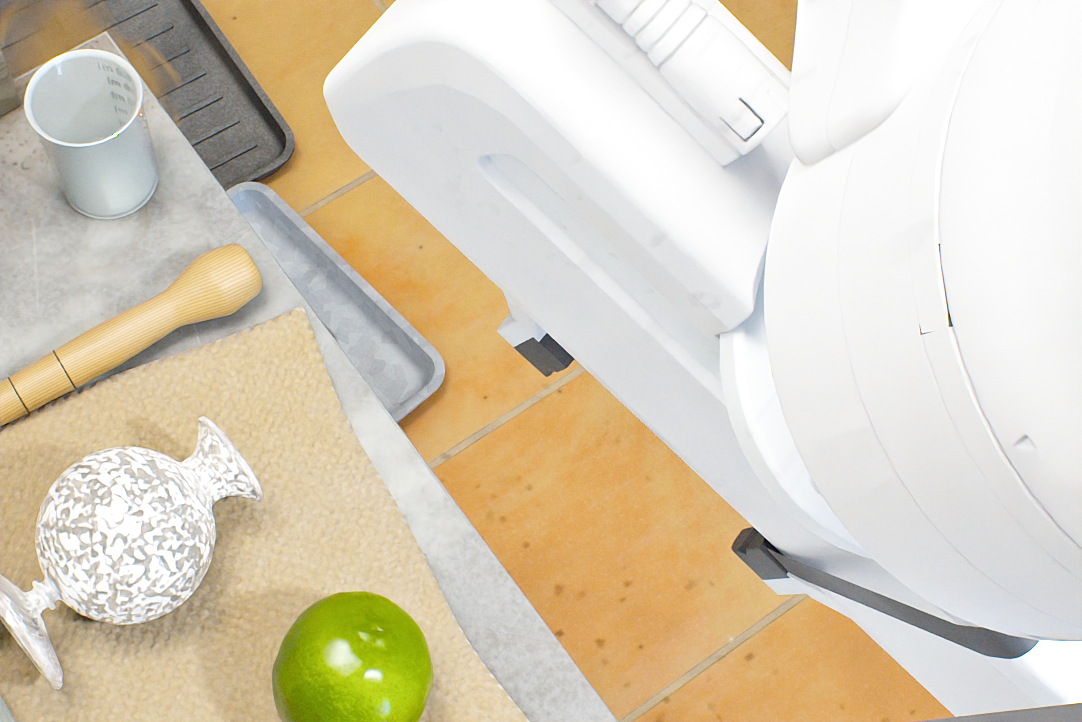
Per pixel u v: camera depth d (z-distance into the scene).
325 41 2.062
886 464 0.220
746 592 1.779
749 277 0.271
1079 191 0.179
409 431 1.846
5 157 0.963
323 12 2.080
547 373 0.381
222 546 0.867
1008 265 0.188
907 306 0.204
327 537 0.869
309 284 1.915
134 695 0.833
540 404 1.864
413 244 1.945
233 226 0.949
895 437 0.215
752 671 1.743
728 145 0.267
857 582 0.328
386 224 1.955
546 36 0.267
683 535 1.804
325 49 2.057
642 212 0.270
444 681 0.839
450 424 1.851
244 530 0.871
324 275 1.917
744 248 0.272
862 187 0.217
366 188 1.975
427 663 0.791
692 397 0.312
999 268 0.189
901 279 0.205
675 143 0.271
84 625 0.848
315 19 2.075
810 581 0.339
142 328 0.895
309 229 1.908
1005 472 0.198
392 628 0.782
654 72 0.265
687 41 0.255
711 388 0.305
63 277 0.932
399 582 0.860
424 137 0.301
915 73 0.214
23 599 0.796
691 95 0.258
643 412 0.332
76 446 0.887
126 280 0.932
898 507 0.223
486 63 0.267
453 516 0.879
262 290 0.932
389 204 1.967
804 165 0.238
